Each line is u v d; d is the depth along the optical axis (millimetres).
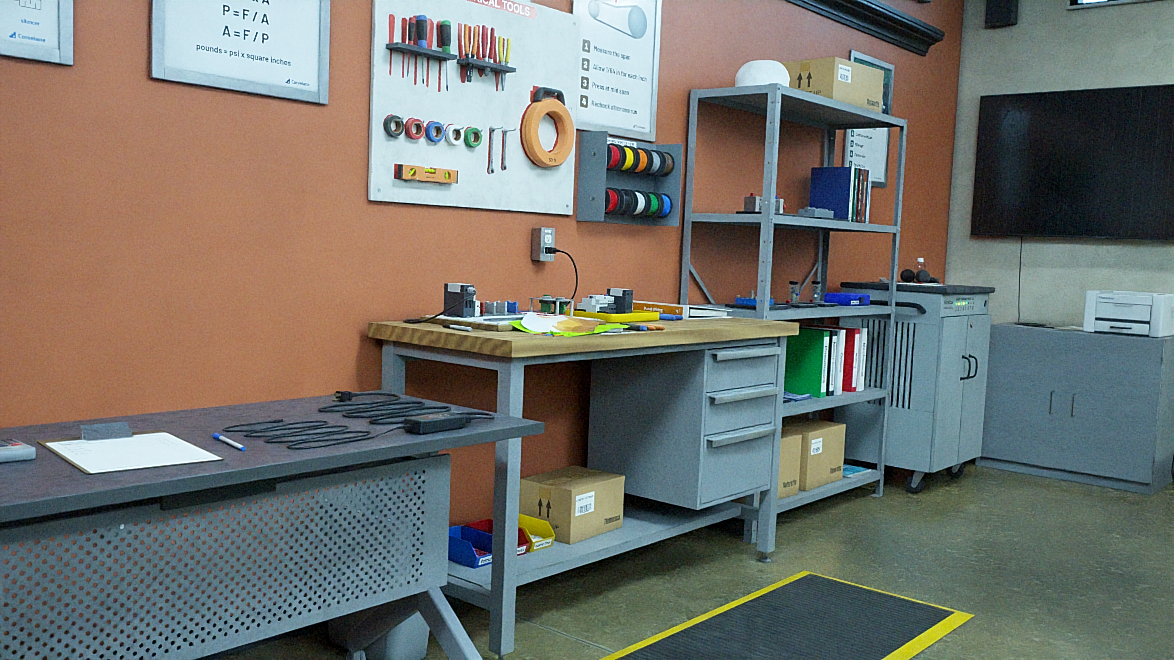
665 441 3540
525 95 3499
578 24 3669
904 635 3143
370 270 3091
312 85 2877
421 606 2489
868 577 3733
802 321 5118
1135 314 5295
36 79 2339
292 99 2836
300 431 2118
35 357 2389
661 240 4178
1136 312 5292
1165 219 5553
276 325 2864
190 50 2601
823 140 5121
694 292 4387
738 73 4251
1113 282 5816
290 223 2870
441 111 3226
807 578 3654
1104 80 5807
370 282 3095
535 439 3709
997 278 6232
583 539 3371
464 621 3141
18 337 2357
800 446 4431
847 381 4819
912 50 5778
